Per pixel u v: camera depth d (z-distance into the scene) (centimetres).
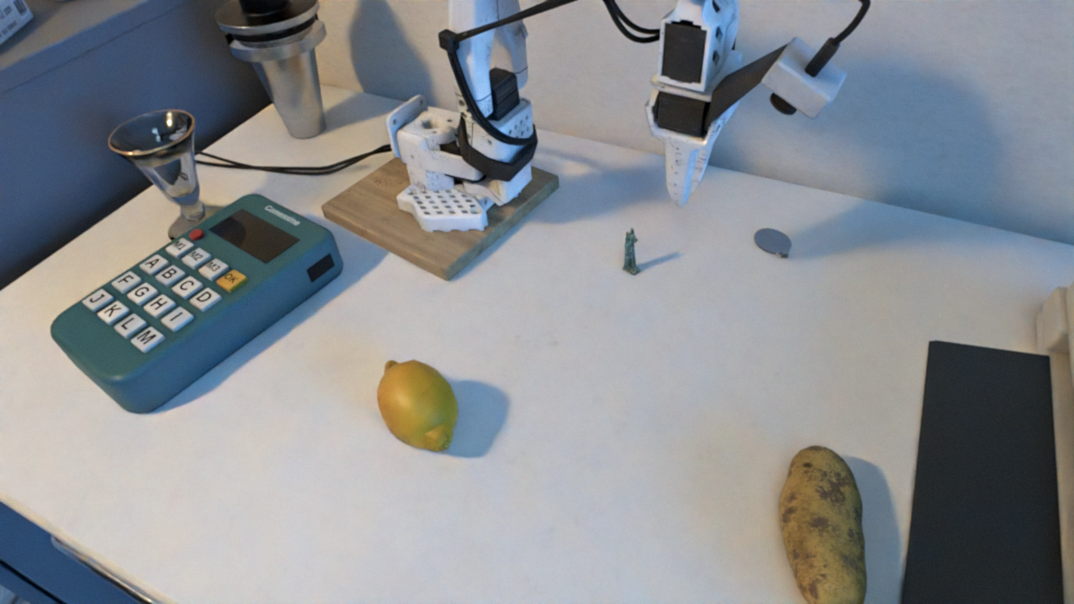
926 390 44.9
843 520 35.6
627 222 60.1
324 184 66.8
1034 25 47.6
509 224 59.5
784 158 63.5
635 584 37.0
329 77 83.5
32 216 63.7
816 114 34.7
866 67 54.8
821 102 34.2
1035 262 53.9
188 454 44.6
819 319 50.6
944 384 44.8
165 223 63.4
